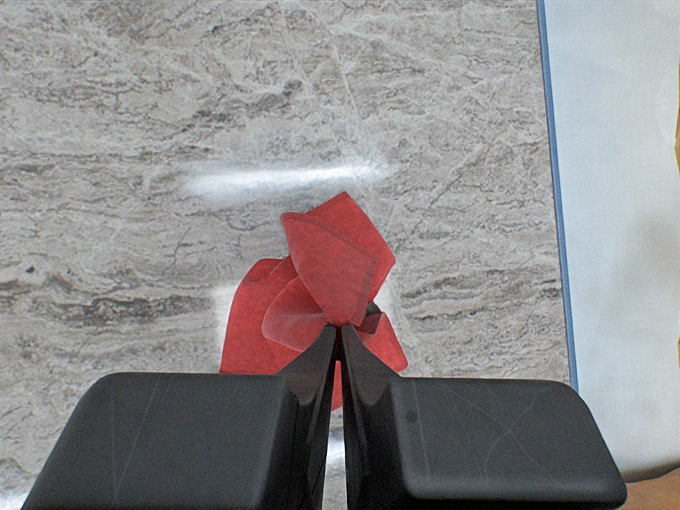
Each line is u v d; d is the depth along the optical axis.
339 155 0.225
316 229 0.173
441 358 0.239
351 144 0.226
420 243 0.234
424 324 0.236
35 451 0.211
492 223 0.239
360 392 0.073
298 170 0.223
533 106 0.239
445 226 0.235
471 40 0.233
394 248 0.232
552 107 0.239
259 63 0.217
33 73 0.203
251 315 0.215
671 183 0.252
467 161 0.235
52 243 0.208
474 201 0.237
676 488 0.231
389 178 0.230
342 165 0.226
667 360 0.257
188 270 0.217
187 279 0.217
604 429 0.253
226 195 0.218
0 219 0.204
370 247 0.218
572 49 0.239
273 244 0.223
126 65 0.209
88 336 0.212
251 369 0.221
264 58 0.218
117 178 0.210
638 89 0.246
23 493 0.211
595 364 0.250
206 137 0.215
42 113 0.204
